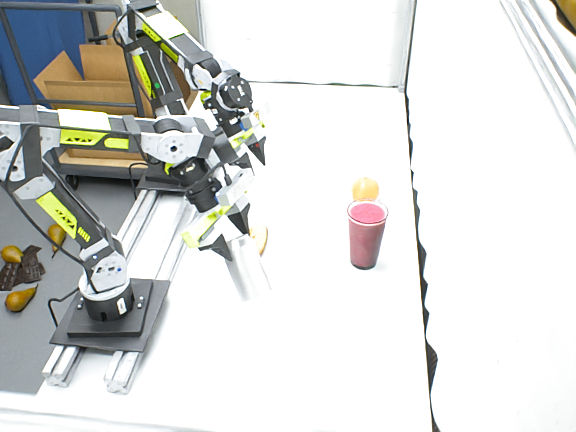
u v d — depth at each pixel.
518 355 0.594
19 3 2.132
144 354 1.120
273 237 1.387
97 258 1.028
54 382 1.058
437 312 1.065
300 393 1.042
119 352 1.075
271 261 1.321
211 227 1.023
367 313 1.189
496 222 0.700
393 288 1.243
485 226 0.734
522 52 0.615
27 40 2.897
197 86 1.257
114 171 2.624
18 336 2.078
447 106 1.130
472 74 0.887
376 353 1.108
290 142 1.734
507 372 0.623
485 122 0.807
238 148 1.284
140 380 1.073
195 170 1.003
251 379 1.068
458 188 0.912
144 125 0.957
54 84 2.456
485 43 0.784
